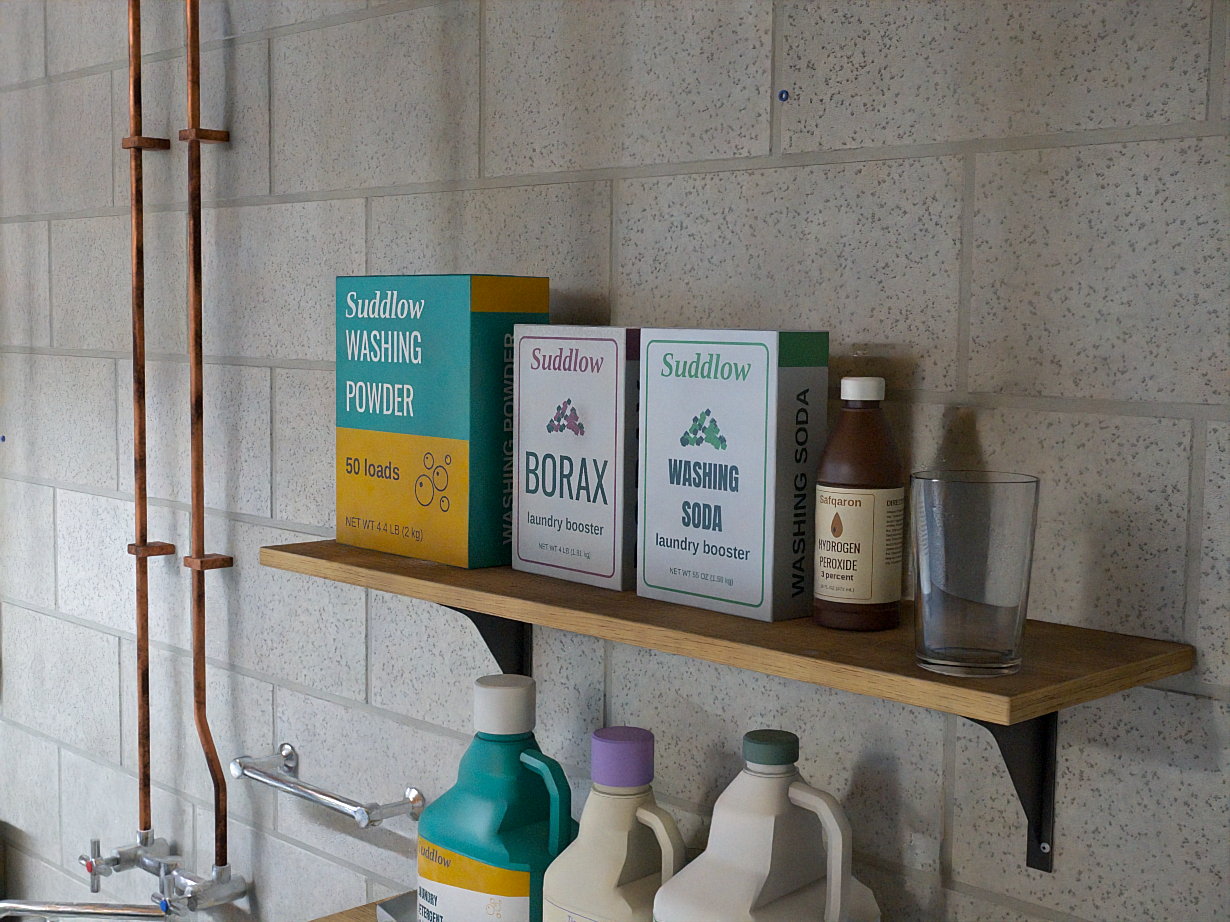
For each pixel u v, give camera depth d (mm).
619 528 1382
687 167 1527
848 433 1218
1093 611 1250
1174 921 1215
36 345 2511
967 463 1323
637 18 1559
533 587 1401
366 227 1889
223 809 2108
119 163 2294
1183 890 1209
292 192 1993
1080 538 1254
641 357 1346
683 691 1565
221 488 2146
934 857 1367
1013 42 1272
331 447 1963
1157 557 1210
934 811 1364
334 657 1981
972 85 1301
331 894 2015
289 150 1992
